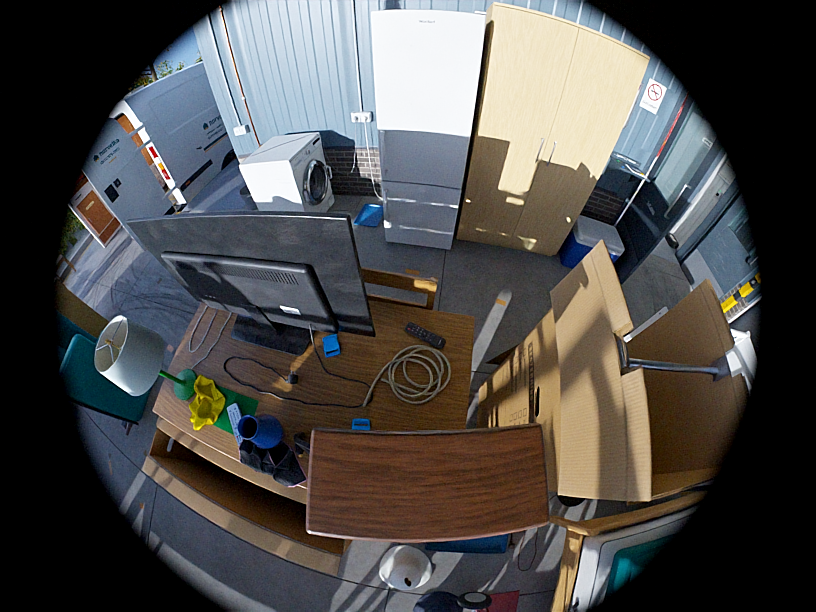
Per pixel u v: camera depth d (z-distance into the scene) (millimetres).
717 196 1626
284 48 1384
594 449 393
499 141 1471
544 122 1268
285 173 1815
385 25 848
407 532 222
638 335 816
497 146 1506
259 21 1120
